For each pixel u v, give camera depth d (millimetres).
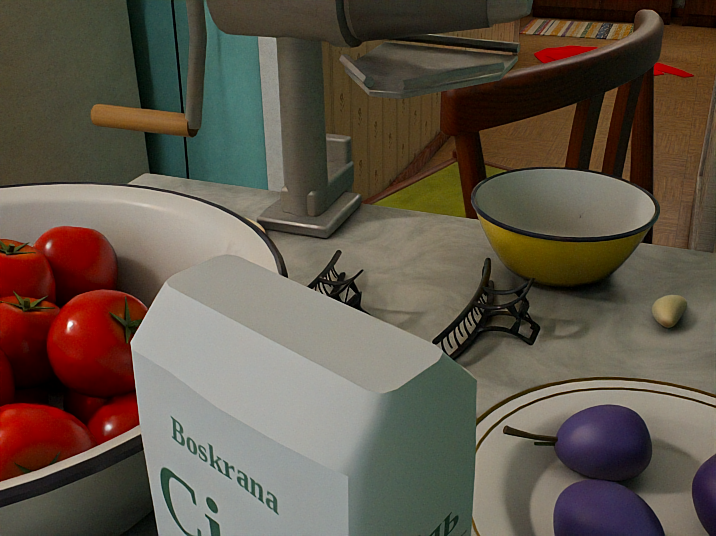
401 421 202
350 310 232
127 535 365
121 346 363
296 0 544
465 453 233
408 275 572
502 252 544
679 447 398
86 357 357
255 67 1952
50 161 1767
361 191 2596
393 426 200
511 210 602
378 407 197
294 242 621
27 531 308
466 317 504
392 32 547
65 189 499
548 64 1122
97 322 362
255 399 214
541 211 608
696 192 2548
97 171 1915
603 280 562
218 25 585
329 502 202
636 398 416
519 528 347
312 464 201
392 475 206
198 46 621
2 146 1634
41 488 271
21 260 415
